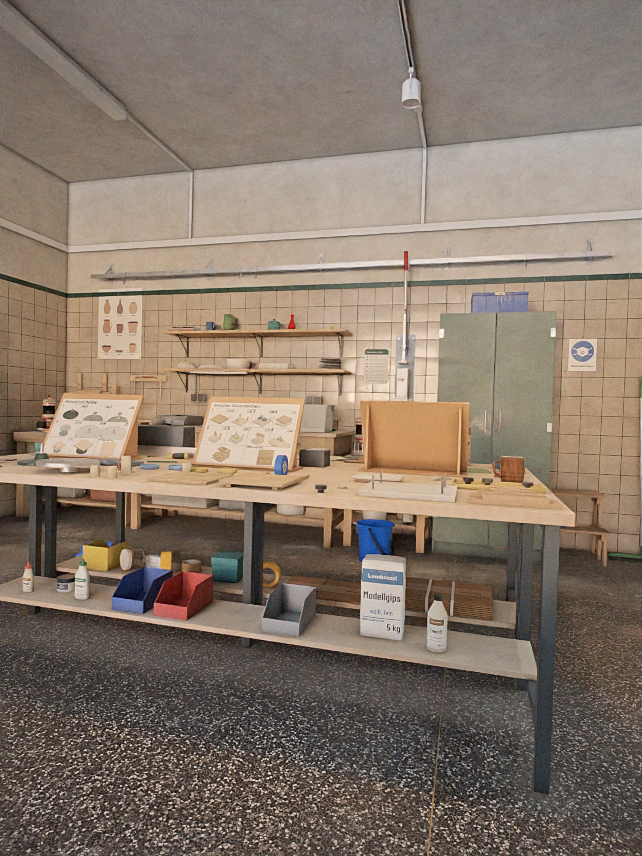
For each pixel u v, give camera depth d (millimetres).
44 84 3860
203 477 1905
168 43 3385
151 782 1535
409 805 1473
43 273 5292
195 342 5230
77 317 5584
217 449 2357
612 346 4261
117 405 2596
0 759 1615
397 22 3147
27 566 2459
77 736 1737
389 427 2356
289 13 3099
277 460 1983
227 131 4446
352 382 4824
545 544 1519
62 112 4226
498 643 2055
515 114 4075
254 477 1851
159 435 2813
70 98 4028
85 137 4613
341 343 4840
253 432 2354
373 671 2226
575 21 3099
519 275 4434
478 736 1798
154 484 1804
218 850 1306
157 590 2343
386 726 1840
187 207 5225
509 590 2741
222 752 1677
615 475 4273
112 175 5366
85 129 4478
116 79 3776
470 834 1378
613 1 2942
